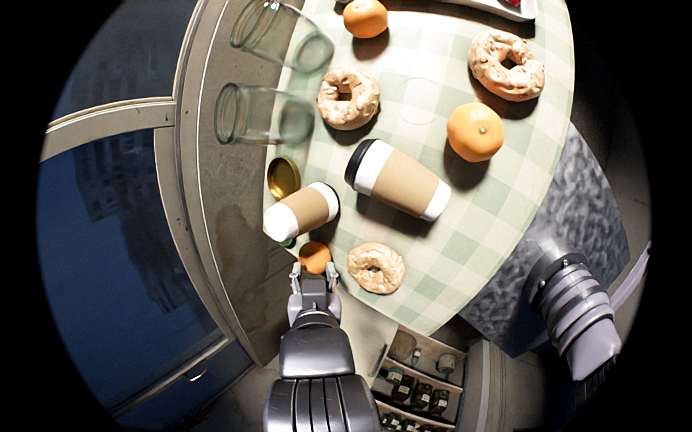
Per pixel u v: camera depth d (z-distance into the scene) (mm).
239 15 113
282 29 184
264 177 355
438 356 1132
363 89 162
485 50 79
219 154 238
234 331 477
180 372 267
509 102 106
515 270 285
